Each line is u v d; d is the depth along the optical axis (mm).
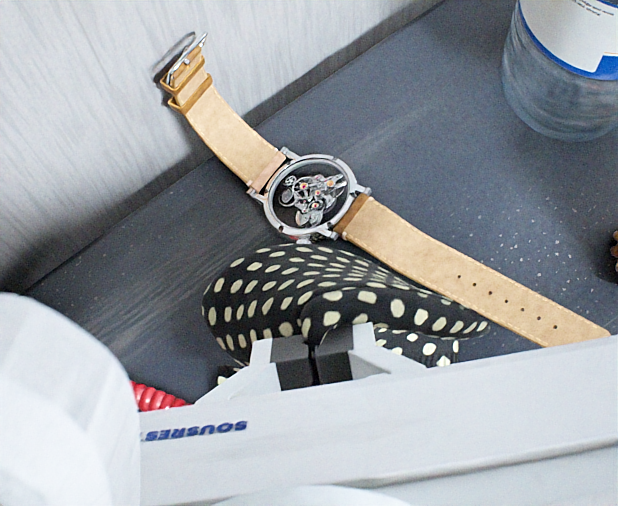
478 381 181
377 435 170
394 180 400
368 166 403
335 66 459
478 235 391
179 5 332
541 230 391
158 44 344
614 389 168
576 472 151
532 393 173
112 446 85
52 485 78
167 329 384
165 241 396
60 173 373
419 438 166
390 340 366
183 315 385
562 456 157
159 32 338
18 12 278
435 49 419
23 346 84
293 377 228
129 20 320
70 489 79
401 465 160
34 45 297
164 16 332
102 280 391
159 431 185
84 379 86
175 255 393
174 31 344
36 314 90
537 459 157
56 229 408
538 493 148
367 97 413
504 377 180
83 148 369
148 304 387
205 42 349
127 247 395
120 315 386
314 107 412
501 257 388
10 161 342
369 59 419
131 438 92
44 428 78
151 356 380
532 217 393
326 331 232
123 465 88
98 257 394
